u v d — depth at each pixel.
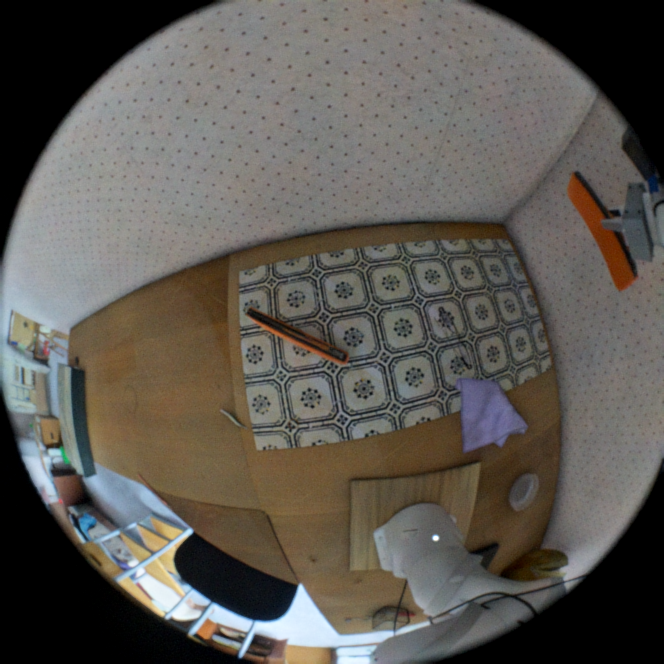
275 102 0.174
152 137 0.136
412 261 0.465
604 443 0.180
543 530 0.243
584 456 0.239
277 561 0.278
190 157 0.210
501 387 0.389
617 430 0.148
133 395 0.377
